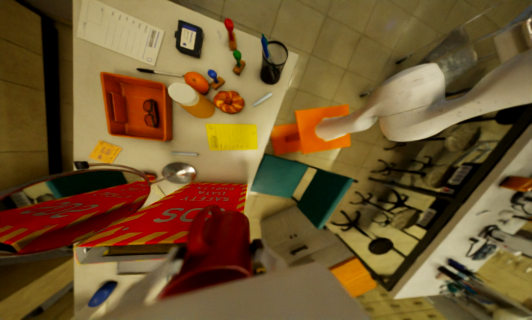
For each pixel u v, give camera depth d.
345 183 0.502
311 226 1.075
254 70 0.389
